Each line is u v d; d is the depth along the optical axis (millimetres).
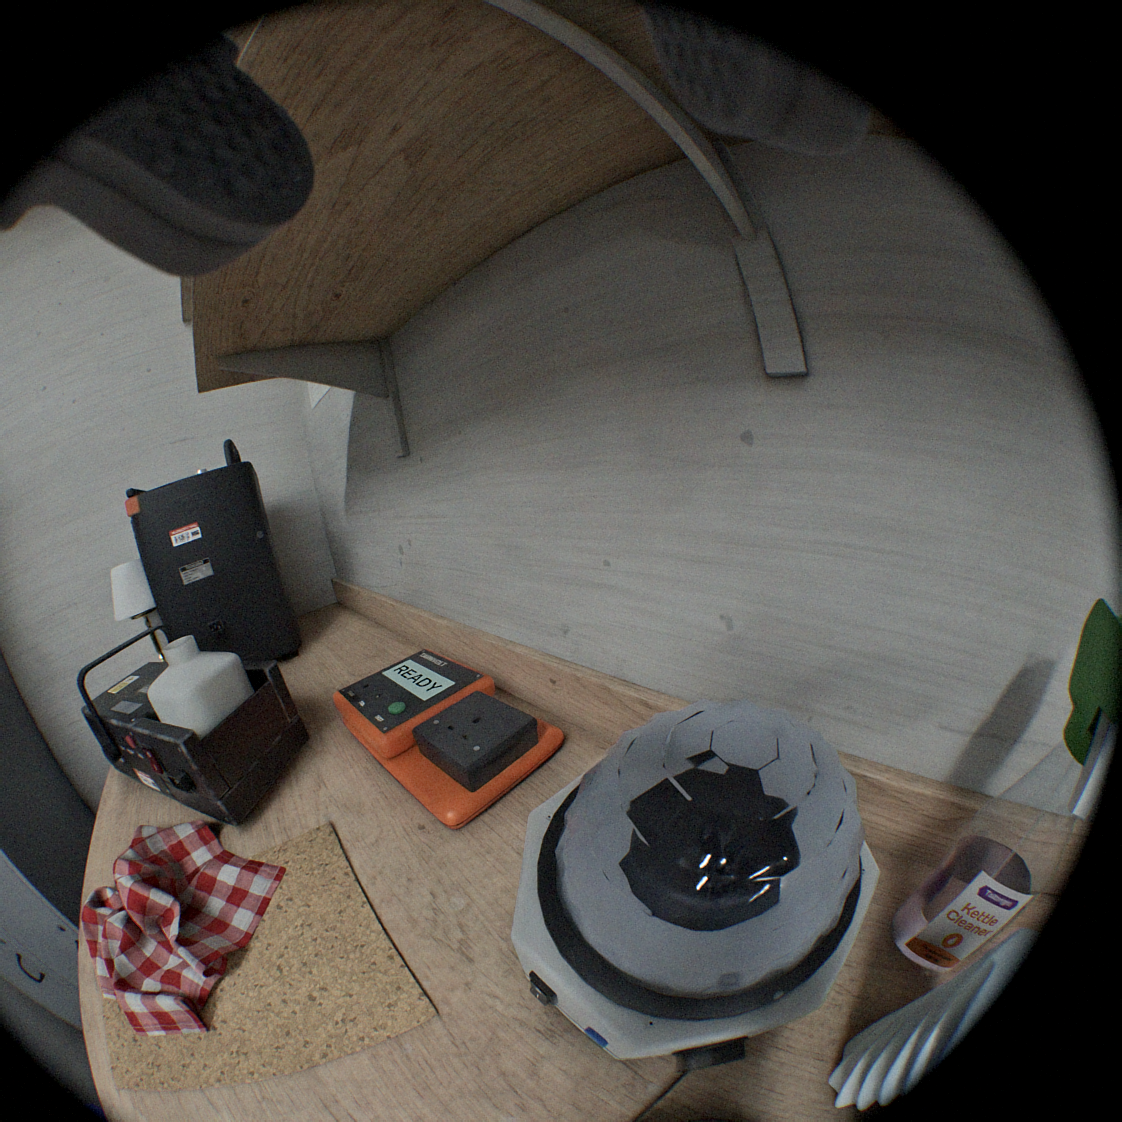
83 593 601
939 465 97
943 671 120
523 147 117
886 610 150
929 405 89
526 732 327
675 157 107
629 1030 76
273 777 353
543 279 247
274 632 671
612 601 333
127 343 518
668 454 242
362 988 158
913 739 141
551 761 356
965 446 78
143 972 118
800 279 114
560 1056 108
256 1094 62
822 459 159
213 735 288
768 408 173
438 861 264
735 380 182
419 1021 137
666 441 239
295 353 383
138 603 599
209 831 281
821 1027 61
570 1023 129
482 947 189
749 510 210
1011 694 71
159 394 628
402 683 429
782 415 168
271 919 205
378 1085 91
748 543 219
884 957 74
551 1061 106
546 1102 80
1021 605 63
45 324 309
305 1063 97
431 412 439
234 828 301
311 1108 65
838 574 173
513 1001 149
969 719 101
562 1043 117
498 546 433
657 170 126
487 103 74
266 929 195
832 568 176
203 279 173
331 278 252
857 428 133
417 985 162
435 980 167
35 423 404
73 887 353
